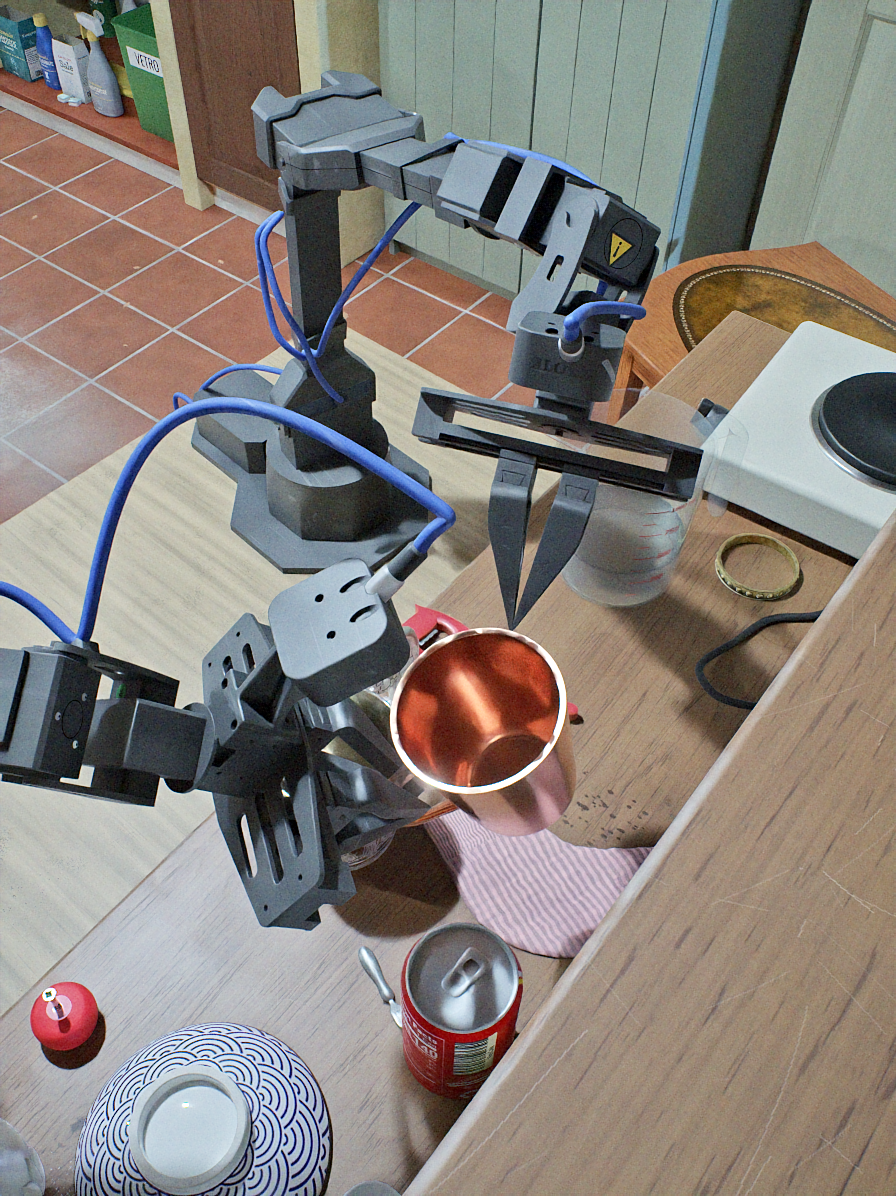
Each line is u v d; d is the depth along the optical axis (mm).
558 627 889
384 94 2522
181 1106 597
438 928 597
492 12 2210
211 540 1107
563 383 471
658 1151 210
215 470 1175
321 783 486
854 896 246
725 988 232
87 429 2393
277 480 1066
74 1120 637
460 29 2283
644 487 559
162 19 2617
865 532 901
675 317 1986
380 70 2486
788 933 240
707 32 1960
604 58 2117
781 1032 226
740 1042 224
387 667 430
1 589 451
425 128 2508
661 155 2171
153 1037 670
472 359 2578
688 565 936
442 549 1104
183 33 2601
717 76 2082
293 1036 672
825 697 282
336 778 493
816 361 1026
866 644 294
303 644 428
